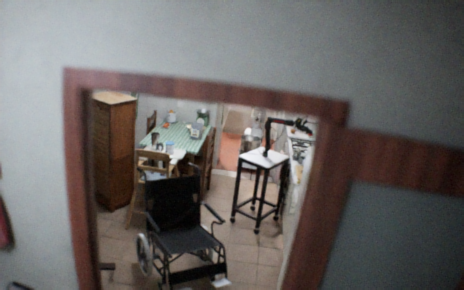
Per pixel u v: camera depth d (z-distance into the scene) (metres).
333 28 1.138
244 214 4.222
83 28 1.216
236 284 3.325
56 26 1.221
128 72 1.248
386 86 1.178
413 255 1.294
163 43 1.210
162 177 3.976
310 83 1.205
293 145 4.544
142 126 5.500
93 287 1.624
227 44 1.192
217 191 5.102
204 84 1.237
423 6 1.071
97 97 3.928
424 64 1.136
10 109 1.351
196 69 1.229
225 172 5.731
